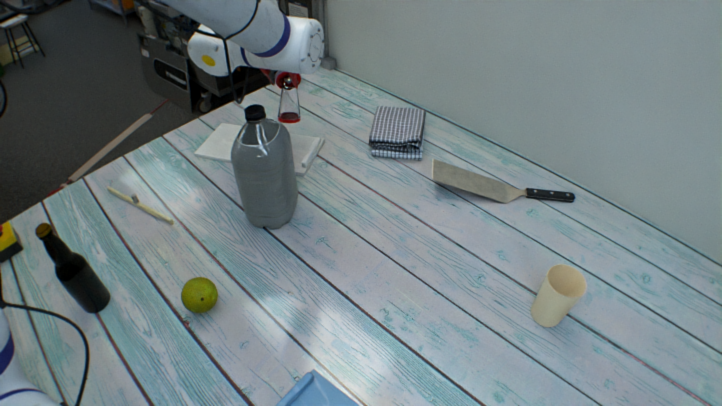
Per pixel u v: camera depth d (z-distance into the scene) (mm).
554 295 668
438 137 1186
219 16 491
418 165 1091
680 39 699
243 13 519
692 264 843
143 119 2744
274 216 881
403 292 802
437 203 986
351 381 669
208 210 959
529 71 992
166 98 2958
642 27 744
